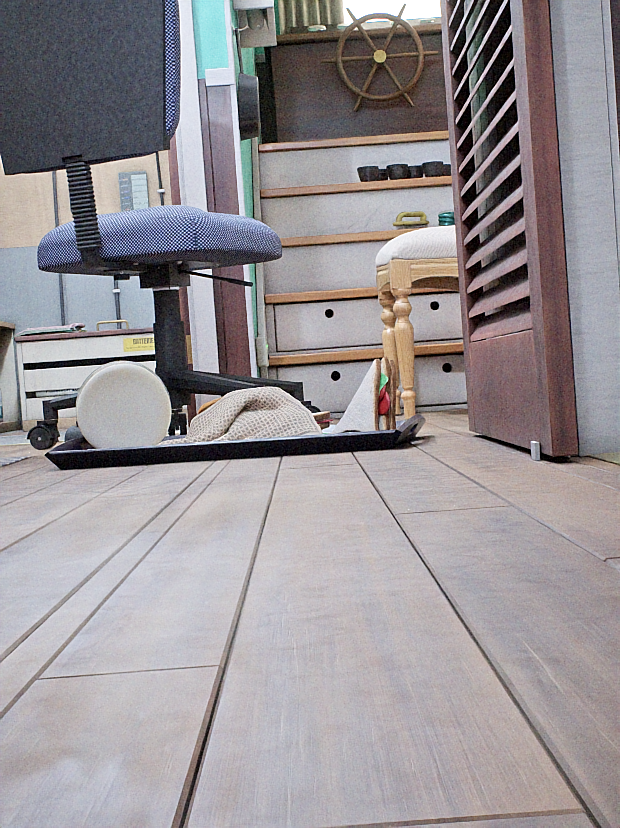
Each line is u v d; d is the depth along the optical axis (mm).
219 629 669
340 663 570
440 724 460
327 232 4625
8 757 458
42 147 2860
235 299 3621
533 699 485
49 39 2806
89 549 1056
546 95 1577
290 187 4601
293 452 2166
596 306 1667
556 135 1578
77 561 985
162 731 477
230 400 2376
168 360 3083
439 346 3919
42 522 1314
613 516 1022
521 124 1636
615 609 646
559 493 1229
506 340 1880
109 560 993
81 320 5473
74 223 2859
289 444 2157
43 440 3168
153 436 2358
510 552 867
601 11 1660
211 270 3607
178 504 1406
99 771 432
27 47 2837
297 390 3222
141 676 571
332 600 732
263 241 3054
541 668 533
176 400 3083
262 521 1178
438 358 3940
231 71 3601
